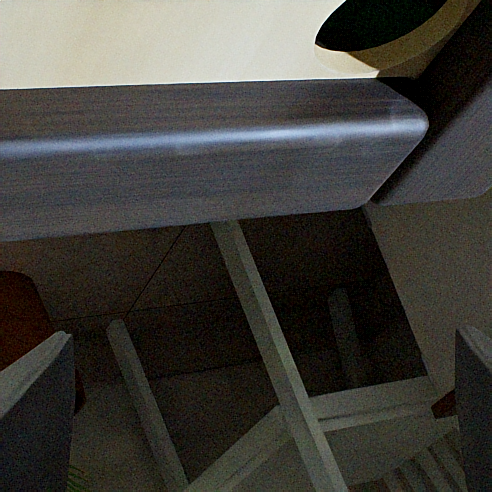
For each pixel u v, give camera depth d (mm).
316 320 2521
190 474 2237
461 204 1600
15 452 155
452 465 2093
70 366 191
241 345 2416
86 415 2215
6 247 1828
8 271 1900
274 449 1778
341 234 2214
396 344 2466
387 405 1819
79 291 2071
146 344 2331
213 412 2324
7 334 1819
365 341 2549
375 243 2313
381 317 2489
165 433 2152
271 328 1746
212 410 2325
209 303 2325
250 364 2413
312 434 1687
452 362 1653
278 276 2310
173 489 2125
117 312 2216
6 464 151
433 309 1680
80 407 1924
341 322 2448
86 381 2239
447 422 1986
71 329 2221
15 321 1840
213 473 1963
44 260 1913
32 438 164
